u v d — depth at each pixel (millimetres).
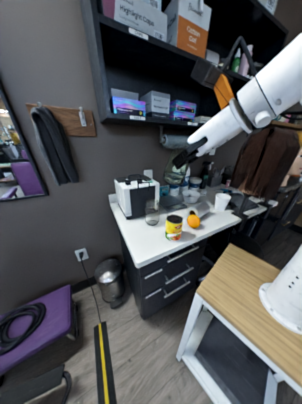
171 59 552
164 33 488
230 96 232
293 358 280
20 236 710
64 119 581
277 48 766
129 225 647
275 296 349
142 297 701
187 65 593
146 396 645
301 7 955
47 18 461
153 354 772
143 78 667
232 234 1032
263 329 322
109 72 595
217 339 663
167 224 527
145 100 616
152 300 772
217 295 390
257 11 602
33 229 726
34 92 519
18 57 466
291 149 482
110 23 395
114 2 396
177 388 668
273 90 181
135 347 796
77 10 484
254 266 485
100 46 403
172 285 819
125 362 742
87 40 505
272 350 290
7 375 692
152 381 686
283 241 1688
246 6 581
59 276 938
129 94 563
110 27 402
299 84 167
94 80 552
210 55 619
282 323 328
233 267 479
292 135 490
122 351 780
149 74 672
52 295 832
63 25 484
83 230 875
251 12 608
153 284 694
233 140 1221
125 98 518
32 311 741
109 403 620
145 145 831
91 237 928
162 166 962
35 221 714
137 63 588
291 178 1133
